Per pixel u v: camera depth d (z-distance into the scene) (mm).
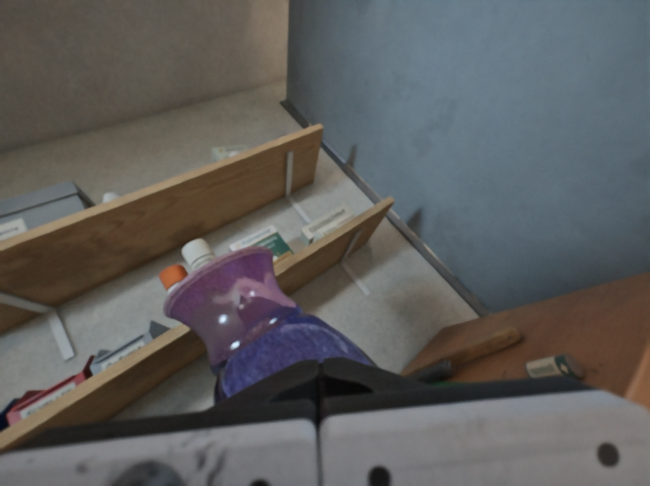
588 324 359
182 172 926
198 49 950
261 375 238
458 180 705
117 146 926
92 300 691
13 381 591
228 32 968
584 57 426
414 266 920
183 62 952
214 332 280
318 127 778
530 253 652
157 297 723
